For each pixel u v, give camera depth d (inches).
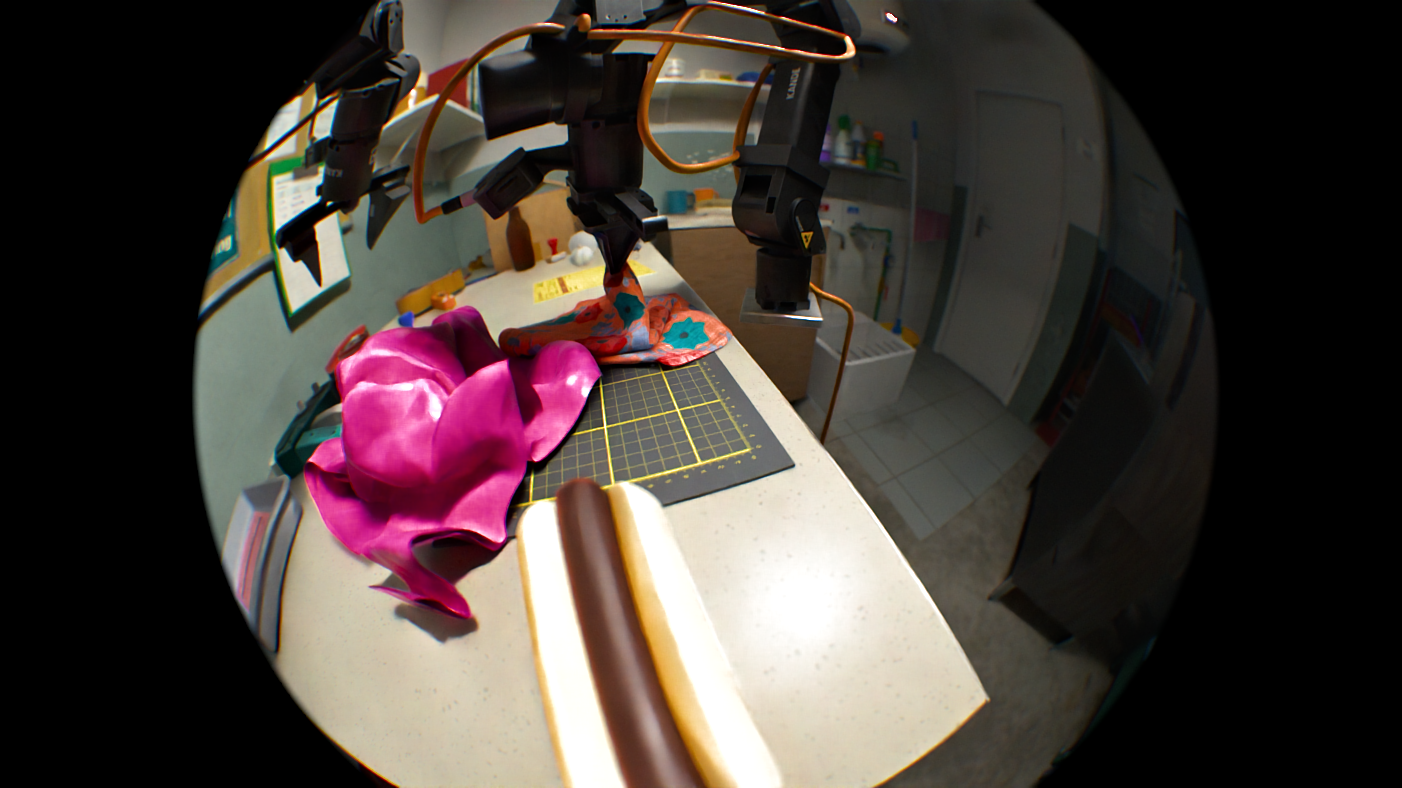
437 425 4.42
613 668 2.60
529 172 5.96
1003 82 20.89
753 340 46.47
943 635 3.35
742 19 25.34
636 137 6.69
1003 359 55.82
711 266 37.99
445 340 7.16
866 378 52.54
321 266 9.42
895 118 40.97
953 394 61.70
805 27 4.99
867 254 59.69
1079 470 18.80
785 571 4.95
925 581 30.54
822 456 7.09
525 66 3.42
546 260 26.86
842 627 3.97
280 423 6.27
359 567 3.73
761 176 9.84
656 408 8.52
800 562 5.07
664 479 6.60
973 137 39.71
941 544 34.29
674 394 8.99
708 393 8.98
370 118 2.48
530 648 3.64
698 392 9.03
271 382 5.52
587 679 2.59
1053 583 15.97
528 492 6.24
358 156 3.16
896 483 44.30
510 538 5.35
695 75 29.86
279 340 6.21
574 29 3.15
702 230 34.89
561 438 7.19
